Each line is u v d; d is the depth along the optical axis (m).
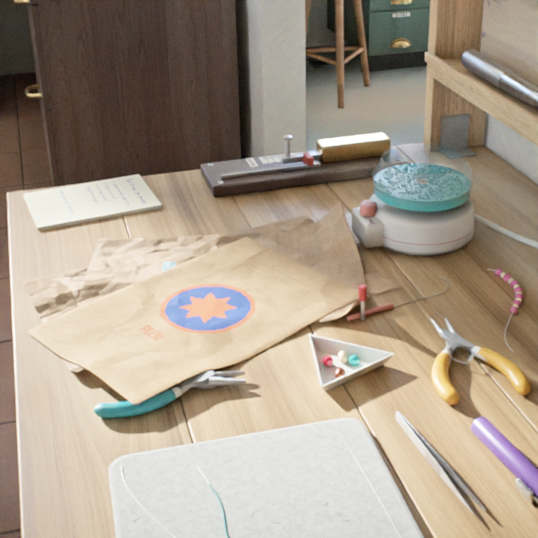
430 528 0.636
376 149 1.212
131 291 0.931
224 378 0.785
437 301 0.912
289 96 2.532
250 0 2.509
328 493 0.659
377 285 0.939
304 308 0.895
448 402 0.757
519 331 0.860
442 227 0.979
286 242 1.028
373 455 0.695
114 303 0.910
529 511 0.649
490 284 0.941
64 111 2.499
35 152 3.423
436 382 0.774
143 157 2.613
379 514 0.639
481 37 1.223
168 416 0.753
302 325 0.868
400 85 4.098
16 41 4.304
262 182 1.156
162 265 0.983
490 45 1.203
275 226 1.068
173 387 0.777
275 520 0.635
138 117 2.563
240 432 0.733
